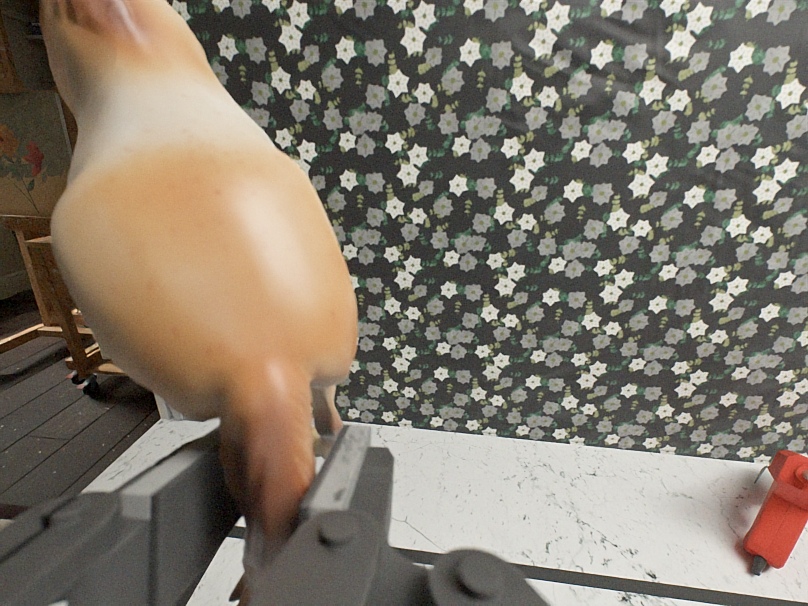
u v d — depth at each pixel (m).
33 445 1.494
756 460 0.569
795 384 0.513
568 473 0.537
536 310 0.510
